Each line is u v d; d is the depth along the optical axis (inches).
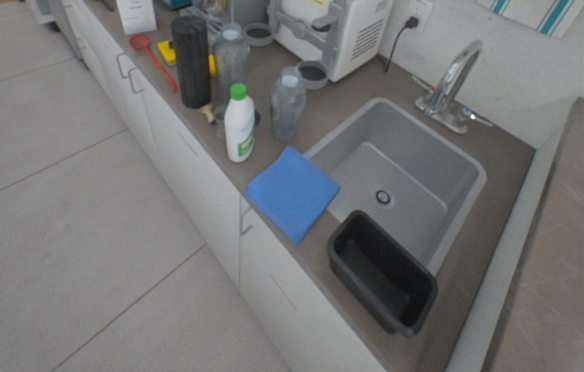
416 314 18.52
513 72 32.71
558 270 16.62
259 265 33.16
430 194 36.10
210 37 39.76
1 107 69.92
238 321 46.18
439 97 25.26
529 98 32.50
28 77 77.77
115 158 63.88
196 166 37.08
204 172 35.49
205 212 42.48
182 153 39.74
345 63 36.18
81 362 40.89
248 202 25.99
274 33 40.15
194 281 49.32
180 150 39.92
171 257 51.48
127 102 55.31
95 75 73.32
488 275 22.53
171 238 53.69
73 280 47.47
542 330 14.42
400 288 21.51
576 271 16.70
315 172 26.83
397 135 36.81
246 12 39.83
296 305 29.20
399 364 18.61
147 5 39.17
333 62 35.56
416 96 37.93
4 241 50.24
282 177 26.76
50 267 48.36
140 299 46.72
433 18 36.81
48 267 48.33
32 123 67.76
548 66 30.28
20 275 47.12
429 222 33.45
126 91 52.13
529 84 32.03
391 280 21.86
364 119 36.01
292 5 37.09
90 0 45.22
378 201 34.58
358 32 34.49
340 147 34.65
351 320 20.01
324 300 24.01
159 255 51.48
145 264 50.26
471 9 33.44
